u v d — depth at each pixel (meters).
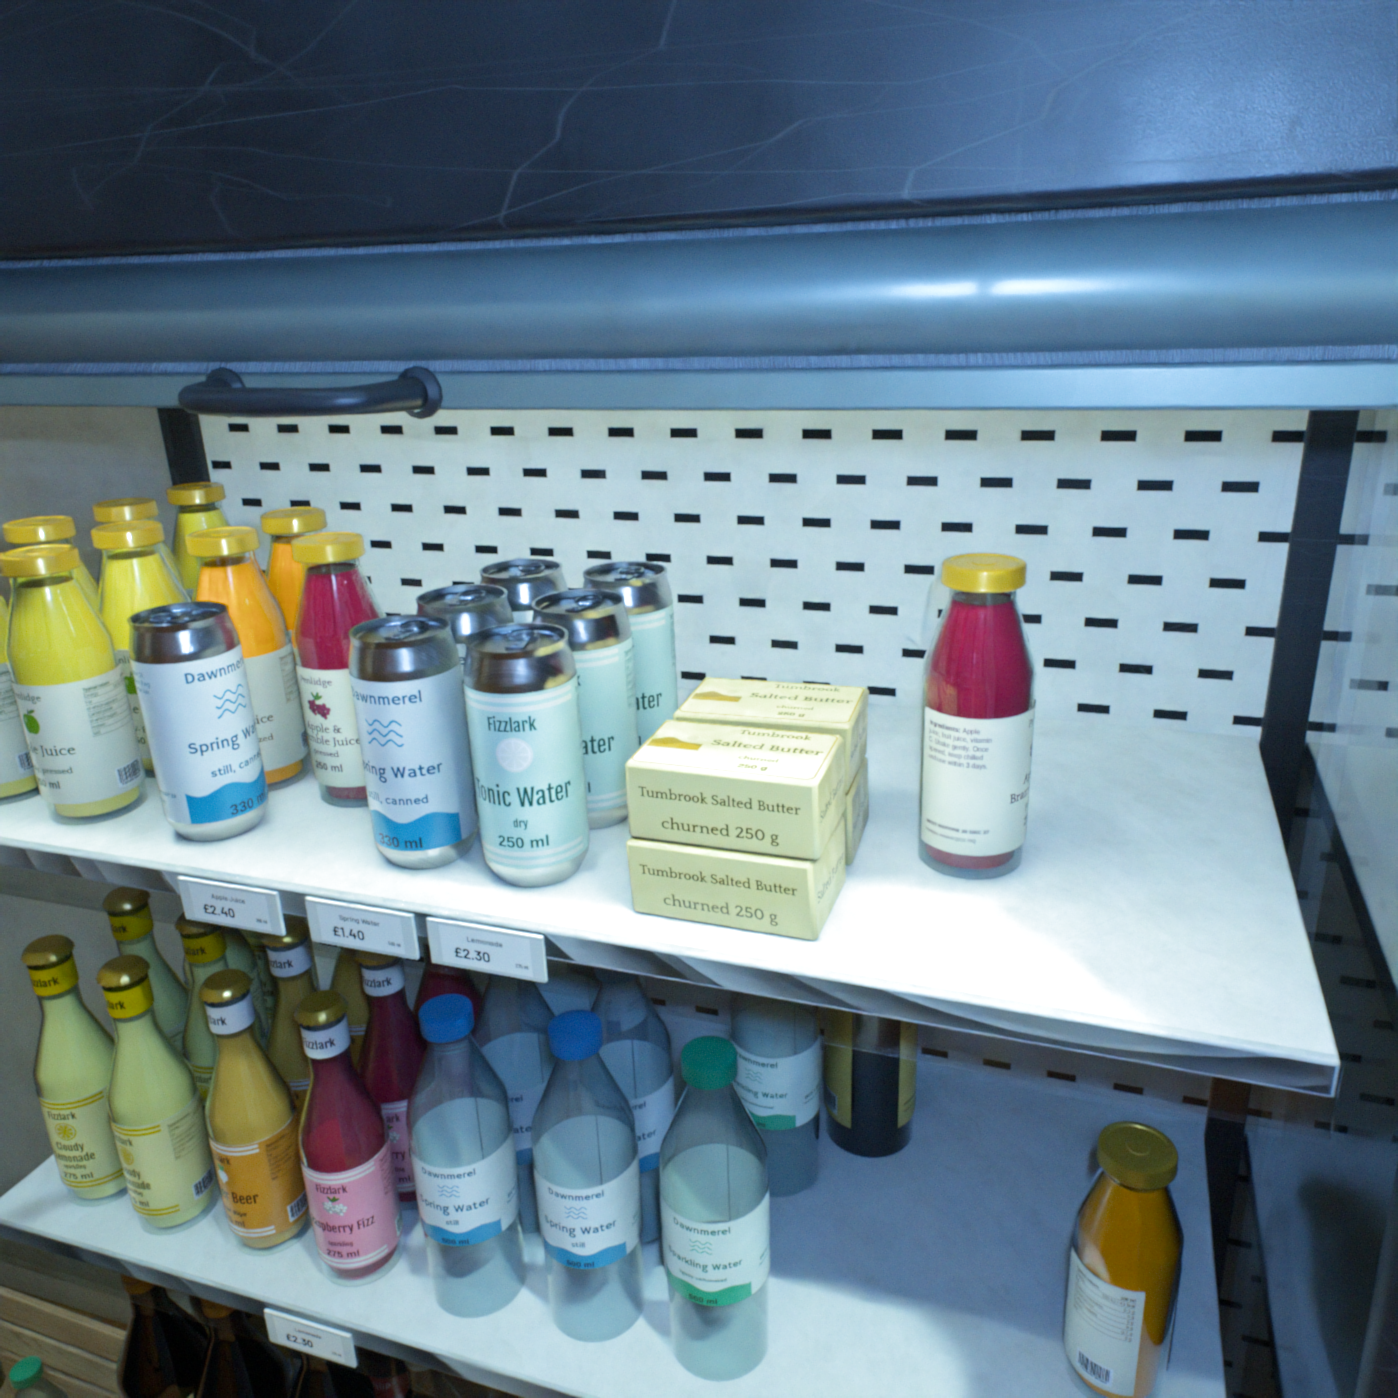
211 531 0.719
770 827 0.544
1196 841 0.639
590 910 0.591
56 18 0.437
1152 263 0.356
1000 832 0.595
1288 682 0.750
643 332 0.418
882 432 0.795
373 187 0.417
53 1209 0.846
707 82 0.368
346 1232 0.750
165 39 0.425
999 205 0.354
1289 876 0.600
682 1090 0.940
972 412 0.767
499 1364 0.710
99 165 0.452
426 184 0.410
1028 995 0.509
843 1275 0.763
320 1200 0.743
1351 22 0.310
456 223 0.412
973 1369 0.696
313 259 0.464
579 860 0.619
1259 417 0.712
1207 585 0.755
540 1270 0.775
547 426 0.873
